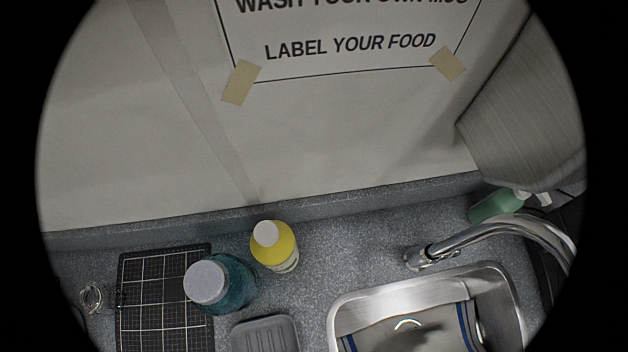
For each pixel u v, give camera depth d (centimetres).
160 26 14.5
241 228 50.1
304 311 44.9
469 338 54.3
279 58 18.5
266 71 19.4
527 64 18.3
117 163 26.7
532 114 18.9
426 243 43.2
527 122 19.6
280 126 26.2
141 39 15.1
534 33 16.5
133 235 44.2
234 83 19.8
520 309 43.3
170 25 14.6
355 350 54.6
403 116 28.1
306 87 21.9
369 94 24.0
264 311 44.9
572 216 36.7
